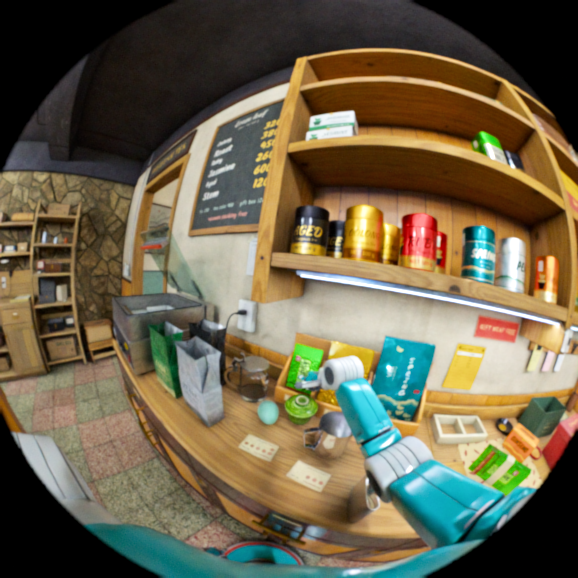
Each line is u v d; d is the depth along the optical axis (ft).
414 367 1.321
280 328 2.191
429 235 0.888
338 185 1.692
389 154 0.961
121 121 2.100
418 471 0.308
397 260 1.321
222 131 2.522
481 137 0.545
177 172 3.628
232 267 2.484
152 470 1.674
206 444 0.972
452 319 1.326
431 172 0.967
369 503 0.413
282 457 0.996
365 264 1.029
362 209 1.032
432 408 1.299
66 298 3.143
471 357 1.194
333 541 0.402
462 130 0.821
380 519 0.374
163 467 1.896
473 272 0.759
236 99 2.411
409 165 1.004
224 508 1.097
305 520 0.462
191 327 1.728
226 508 1.091
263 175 2.131
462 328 1.270
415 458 0.384
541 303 0.393
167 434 1.112
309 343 1.871
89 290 4.426
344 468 0.889
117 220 5.138
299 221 1.254
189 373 1.188
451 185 0.997
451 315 1.332
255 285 1.376
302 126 1.314
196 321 2.225
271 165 1.255
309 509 0.541
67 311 3.363
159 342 1.356
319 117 1.159
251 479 0.753
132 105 1.716
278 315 2.191
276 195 1.251
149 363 1.583
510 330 0.936
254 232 2.282
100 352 4.665
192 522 0.889
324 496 0.645
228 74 1.862
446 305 1.356
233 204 2.382
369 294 1.713
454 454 0.704
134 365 1.398
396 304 1.596
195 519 0.984
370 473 0.434
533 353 0.664
